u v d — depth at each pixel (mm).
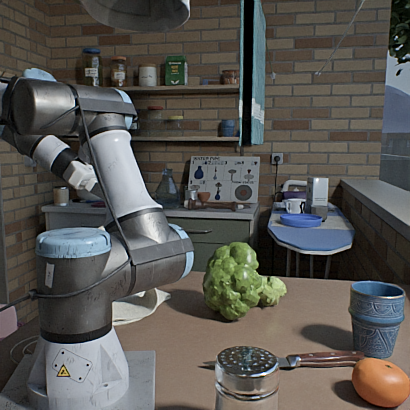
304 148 2738
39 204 2907
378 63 2580
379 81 2595
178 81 2711
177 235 645
